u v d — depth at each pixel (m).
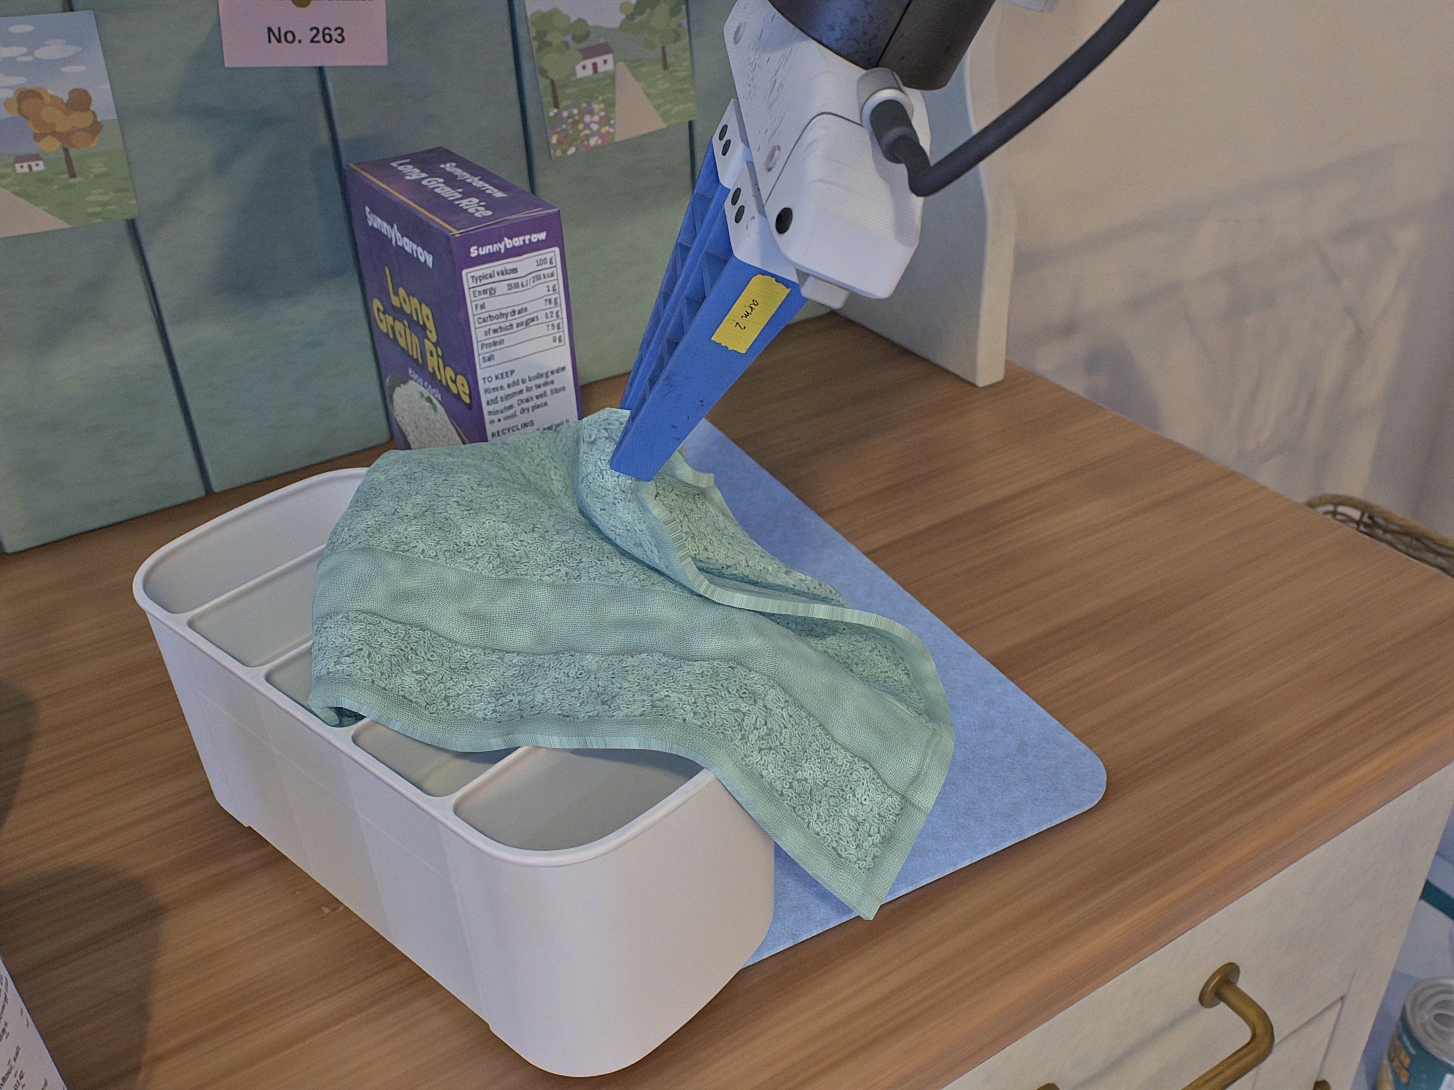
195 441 0.691
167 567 0.451
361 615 0.383
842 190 0.267
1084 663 0.534
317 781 0.391
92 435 0.628
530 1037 0.370
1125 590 0.576
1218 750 0.487
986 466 0.672
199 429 0.655
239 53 0.587
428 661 0.379
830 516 0.636
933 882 0.439
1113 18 0.228
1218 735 0.494
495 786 0.352
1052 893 0.433
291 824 0.427
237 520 0.470
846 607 0.410
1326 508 1.377
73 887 0.451
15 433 0.609
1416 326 1.309
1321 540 0.603
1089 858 0.445
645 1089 0.377
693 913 0.368
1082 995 0.425
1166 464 0.667
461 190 0.528
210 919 0.437
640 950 0.356
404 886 0.382
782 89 0.295
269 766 0.415
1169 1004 0.518
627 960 0.354
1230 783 0.473
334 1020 0.401
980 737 0.493
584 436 0.377
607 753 0.386
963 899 0.432
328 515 0.496
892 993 0.402
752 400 0.745
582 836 0.389
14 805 0.486
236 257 0.627
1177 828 0.455
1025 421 0.711
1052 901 0.430
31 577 0.617
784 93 0.292
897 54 0.287
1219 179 1.044
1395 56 1.096
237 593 0.427
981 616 0.563
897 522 0.630
